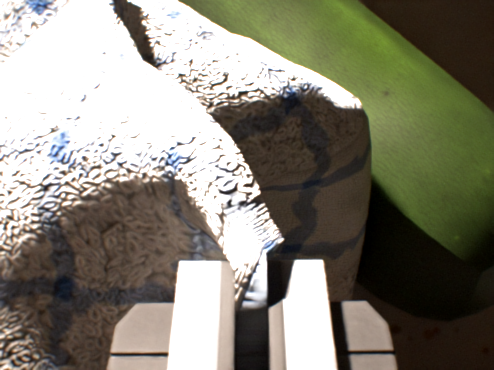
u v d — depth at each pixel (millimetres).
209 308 120
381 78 221
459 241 210
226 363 111
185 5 227
